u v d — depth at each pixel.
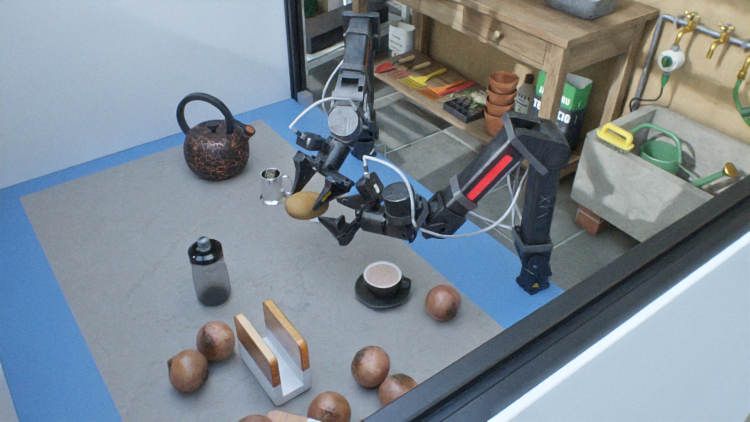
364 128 1.665
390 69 3.641
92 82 1.625
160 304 1.307
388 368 1.124
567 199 2.942
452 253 1.447
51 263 1.401
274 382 1.066
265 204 1.581
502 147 1.108
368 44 1.394
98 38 1.577
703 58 2.514
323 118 1.935
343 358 1.202
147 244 1.457
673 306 0.410
